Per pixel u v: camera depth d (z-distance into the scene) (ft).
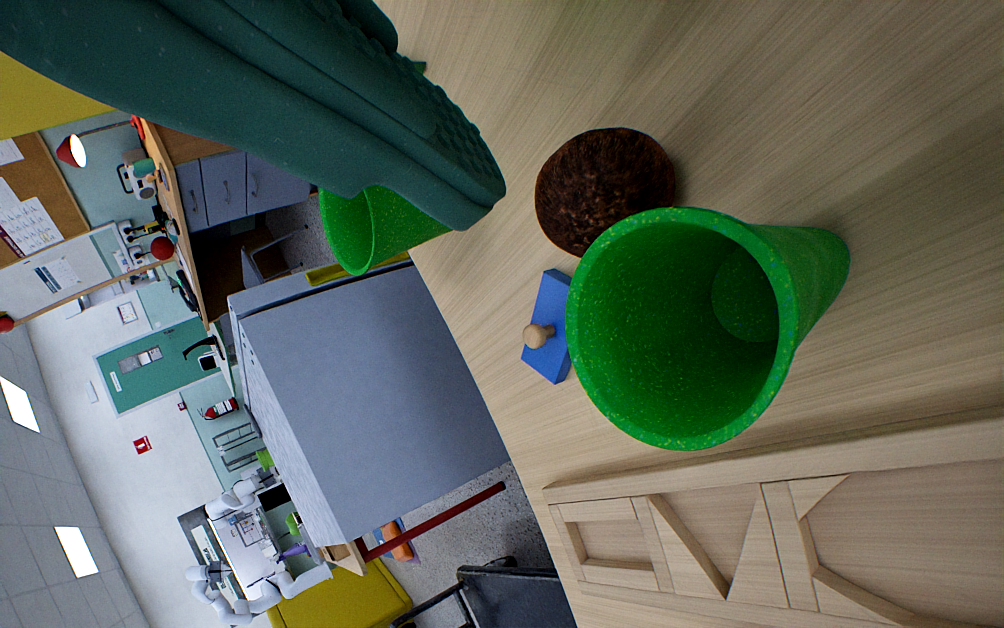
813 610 0.512
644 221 0.333
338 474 2.016
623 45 0.465
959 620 0.414
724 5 0.388
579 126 0.572
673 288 0.492
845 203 0.369
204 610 17.066
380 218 0.790
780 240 0.293
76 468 16.218
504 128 0.703
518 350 1.034
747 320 0.483
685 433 0.416
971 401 0.358
